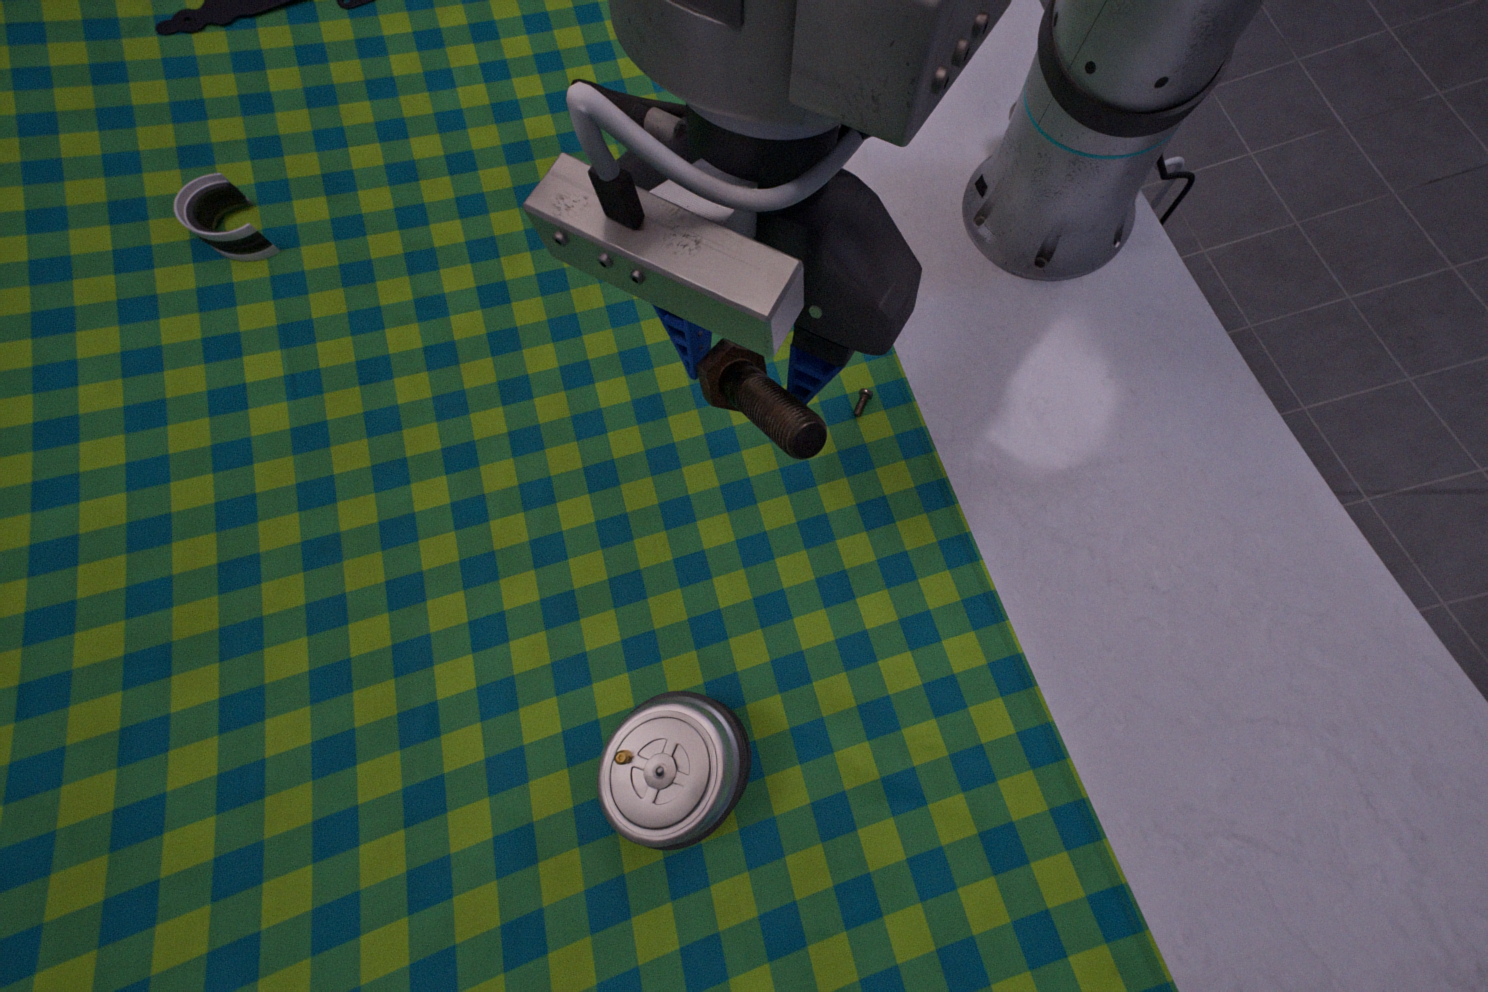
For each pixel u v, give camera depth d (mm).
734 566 551
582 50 736
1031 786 498
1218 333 625
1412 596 1339
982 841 486
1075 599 544
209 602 542
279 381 605
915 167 691
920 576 548
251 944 471
